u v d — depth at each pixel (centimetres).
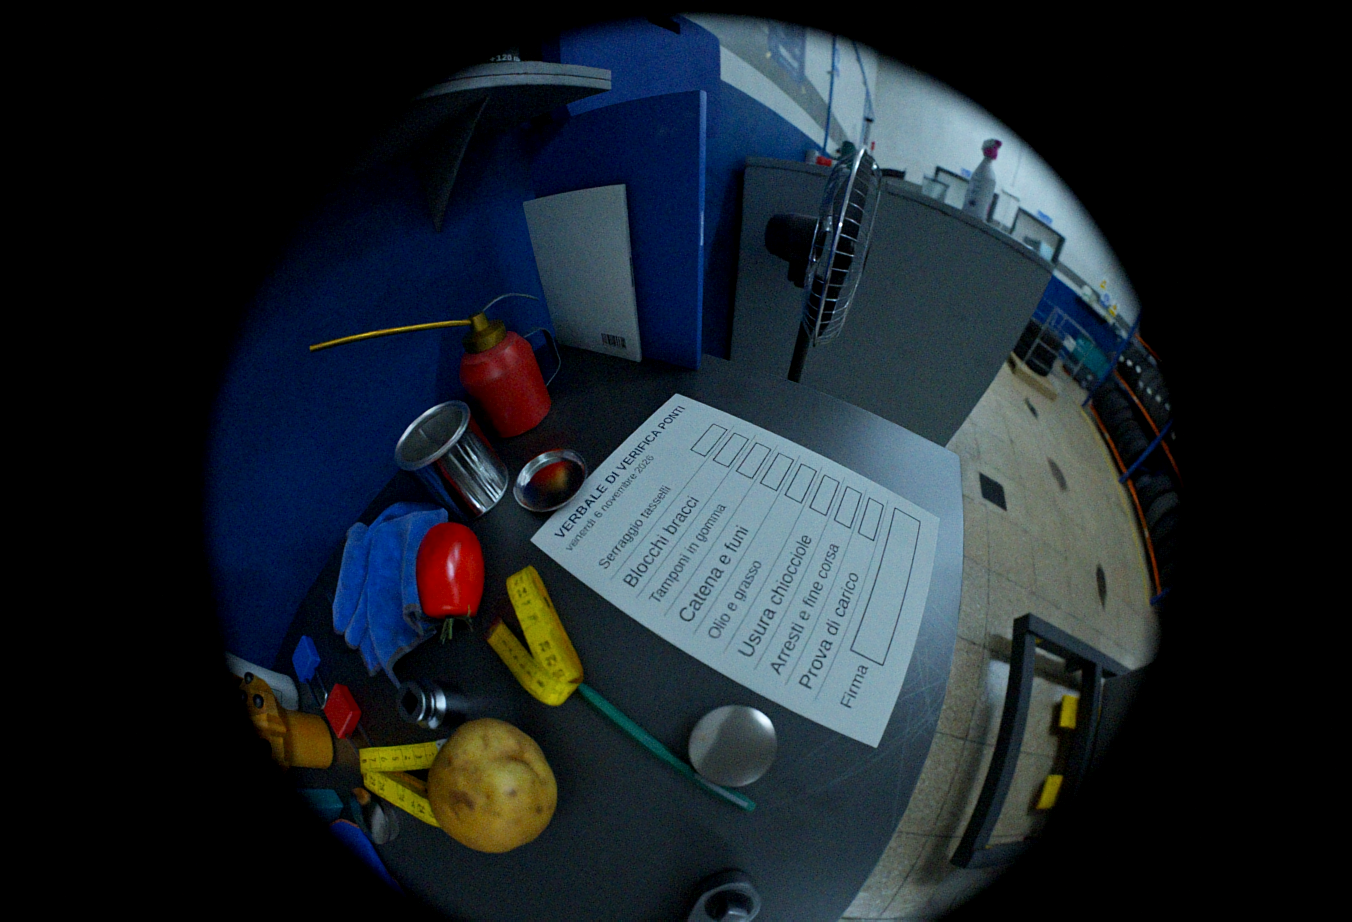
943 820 53.6
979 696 79.2
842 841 11.3
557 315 36.5
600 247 25.9
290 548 17.2
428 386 29.5
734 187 63.4
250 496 11.6
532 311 38.4
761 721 15.4
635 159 17.9
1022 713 58.6
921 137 184.5
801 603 20.9
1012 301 46.5
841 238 40.0
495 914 6.4
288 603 16.9
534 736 15.7
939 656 18.0
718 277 83.2
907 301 66.1
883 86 136.4
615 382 34.9
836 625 19.9
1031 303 42.9
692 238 23.1
